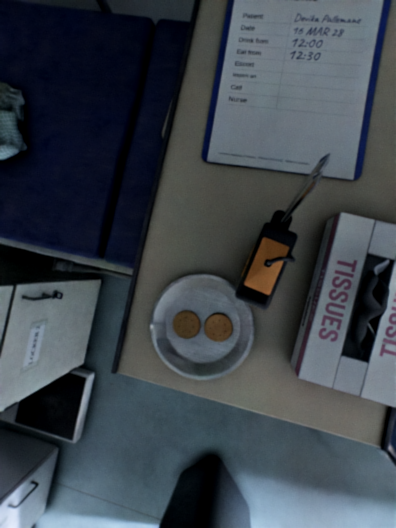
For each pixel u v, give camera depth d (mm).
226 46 439
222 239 433
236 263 429
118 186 671
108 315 1477
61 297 1053
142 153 643
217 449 1384
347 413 402
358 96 411
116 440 1449
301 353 367
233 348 420
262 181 428
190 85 448
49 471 1412
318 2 423
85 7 922
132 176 644
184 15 866
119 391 1456
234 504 1217
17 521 1250
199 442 1396
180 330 426
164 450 1416
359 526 1293
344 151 411
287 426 1346
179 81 444
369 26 412
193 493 1151
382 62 412
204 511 1031
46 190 670
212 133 436
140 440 1433
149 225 448
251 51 433
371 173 409
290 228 421
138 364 442
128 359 445
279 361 416
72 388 1409
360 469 1300
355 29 415
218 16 446
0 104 650
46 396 1425
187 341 430
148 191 638
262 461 1355
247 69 433
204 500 1083
